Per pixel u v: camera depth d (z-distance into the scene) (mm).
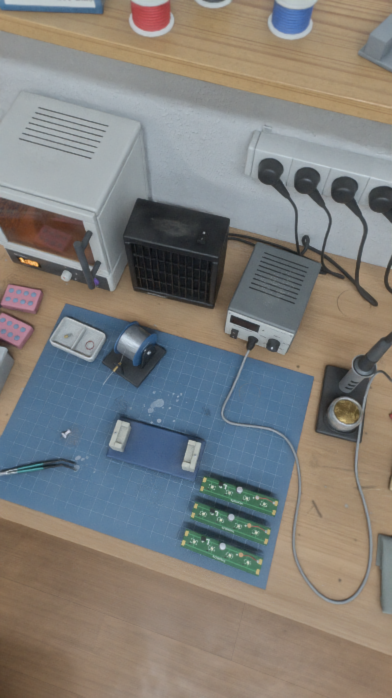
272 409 828
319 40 480
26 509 760
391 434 817
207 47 474
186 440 796
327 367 849
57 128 773
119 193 781
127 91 771
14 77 818
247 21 489
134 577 1415
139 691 1308
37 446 797
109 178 736
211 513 737
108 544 742
